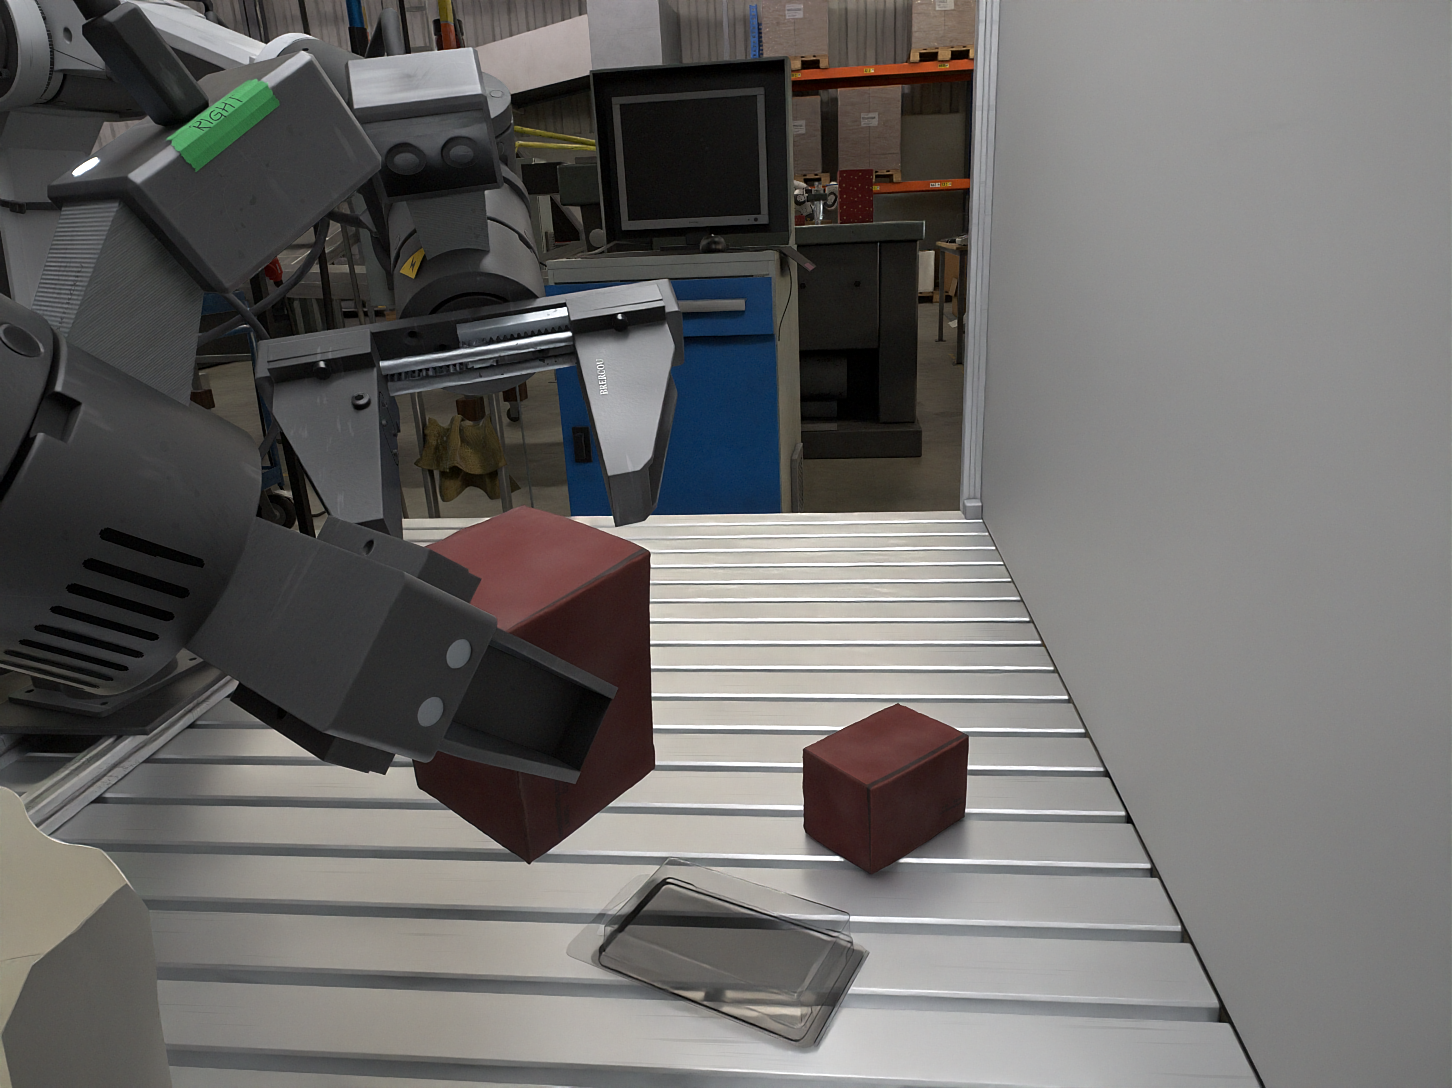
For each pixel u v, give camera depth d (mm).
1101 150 558
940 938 435
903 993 407
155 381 170
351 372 329
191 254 163
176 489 162
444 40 2113
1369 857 283
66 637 157
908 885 471
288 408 319
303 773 595
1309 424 316
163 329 168
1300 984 326
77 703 634
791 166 2608
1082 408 607
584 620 242
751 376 2248
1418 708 258
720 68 2577
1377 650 277
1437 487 249
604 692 225
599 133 2626
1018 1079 363
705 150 2620
